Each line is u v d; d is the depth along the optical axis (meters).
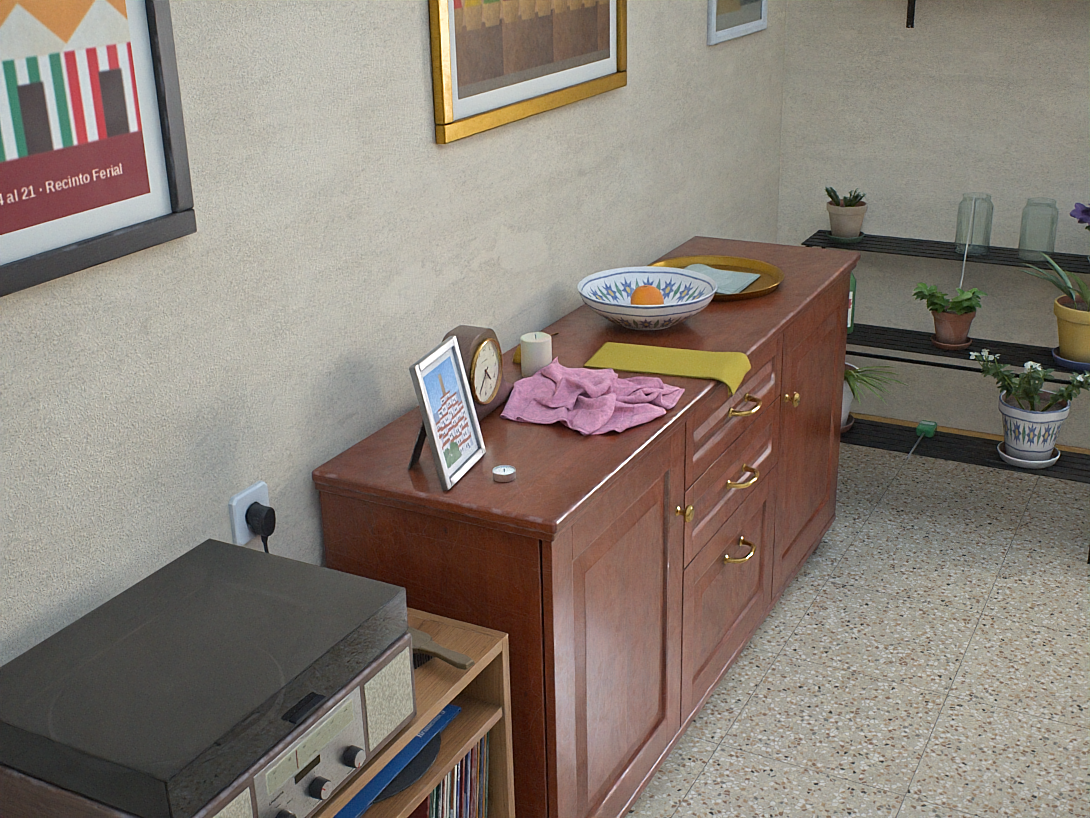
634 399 2.376
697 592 2.714
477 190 2.568
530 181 2.754
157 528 1.911
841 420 3.820
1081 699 2.976
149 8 1.719
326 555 2.268
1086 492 3.973
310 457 2.216
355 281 2.254
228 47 1.889
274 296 2.067
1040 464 3.554
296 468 2.186
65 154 1.641
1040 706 2.955
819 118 4.111
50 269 1.633
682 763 2.794
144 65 1.735
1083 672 3.077
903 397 4.291
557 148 2.840
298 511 2.209
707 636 2.807
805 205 4.227
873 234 4.155
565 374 2.501
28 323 1.646
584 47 2.853
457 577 2.145
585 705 2.262
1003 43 3.789
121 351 1.794
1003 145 3.883
